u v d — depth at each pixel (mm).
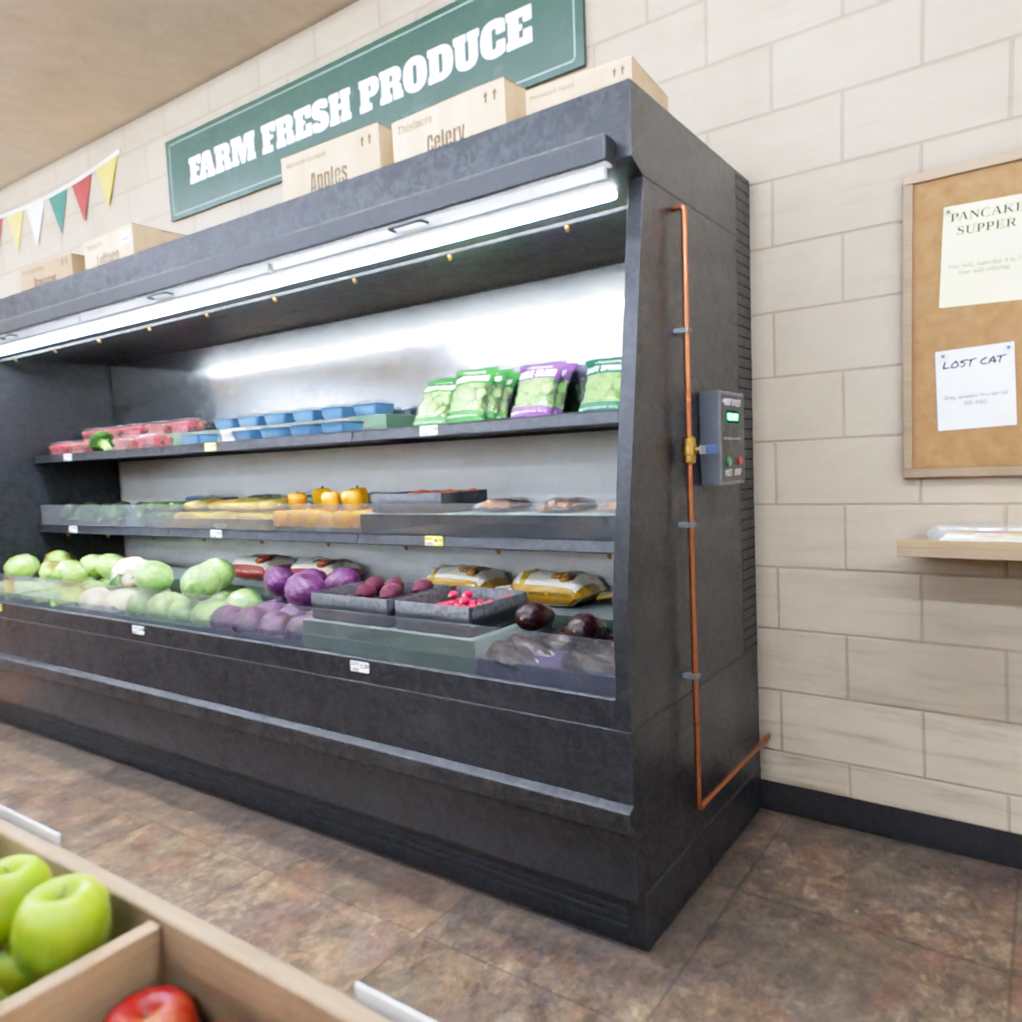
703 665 2147
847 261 2302
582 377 2692
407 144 2530
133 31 3528
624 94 1768
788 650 2485
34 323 3358
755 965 1794
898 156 2208
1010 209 2057
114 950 638
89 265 3736
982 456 2130
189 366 4040
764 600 2517
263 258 2458
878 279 2258
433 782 2154
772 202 2413
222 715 2676
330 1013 546
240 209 3913
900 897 2046
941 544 1950
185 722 2856
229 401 3867
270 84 3710
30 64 3786
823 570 2404
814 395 2381
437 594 2507
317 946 1928
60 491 4274
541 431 2807
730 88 2463
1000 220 2070
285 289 2796
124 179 4490
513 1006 1689
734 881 2142
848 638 2377
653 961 1819
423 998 1726
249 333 3641
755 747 2425
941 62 2136
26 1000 585
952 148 2133
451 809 2122
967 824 2230
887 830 2353
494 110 2310
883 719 2338
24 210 5197
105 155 4583
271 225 2506
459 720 2081
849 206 2289
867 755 2372
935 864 2201
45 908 643
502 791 1982
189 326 3423
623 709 1787
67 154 4813
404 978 1795
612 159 1776
